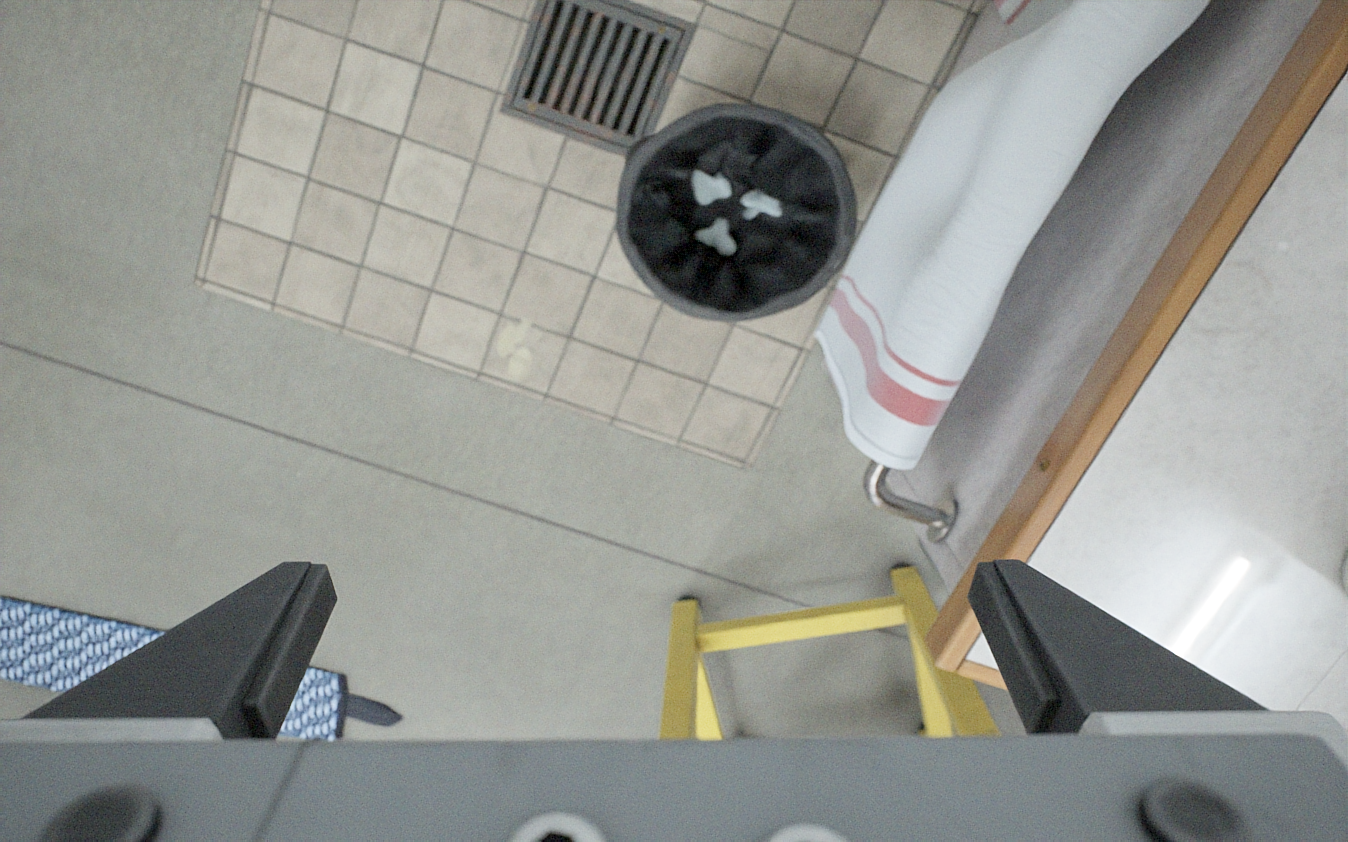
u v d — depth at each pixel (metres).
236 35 1.167
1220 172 0.403
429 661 1.494
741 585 1.418
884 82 1.155
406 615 1.464
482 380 1.320
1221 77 0.464
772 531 1.384
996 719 1.486
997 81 0.545
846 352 0.694
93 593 1.476
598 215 1.229
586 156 1.203
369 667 1.503
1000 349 0.601
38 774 0.059
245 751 0.060
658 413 1.325
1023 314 0.588
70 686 1.531
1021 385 0.545
